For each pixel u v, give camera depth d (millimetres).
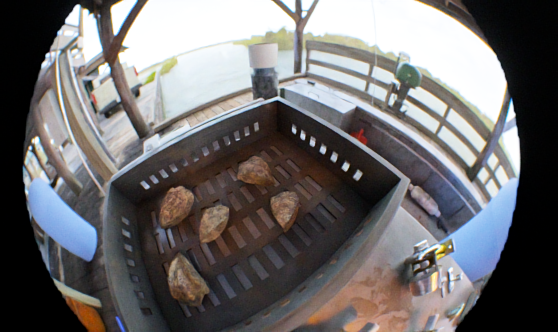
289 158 290
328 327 98
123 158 1587
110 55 822
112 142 1990
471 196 428
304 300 84
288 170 268
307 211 212
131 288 84
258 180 236
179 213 189
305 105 1456
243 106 377
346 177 235
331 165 255
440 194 781
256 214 213
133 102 1545
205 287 130
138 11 703
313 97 1347
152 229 188
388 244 161
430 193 888
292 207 193
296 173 263
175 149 227
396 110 1887
